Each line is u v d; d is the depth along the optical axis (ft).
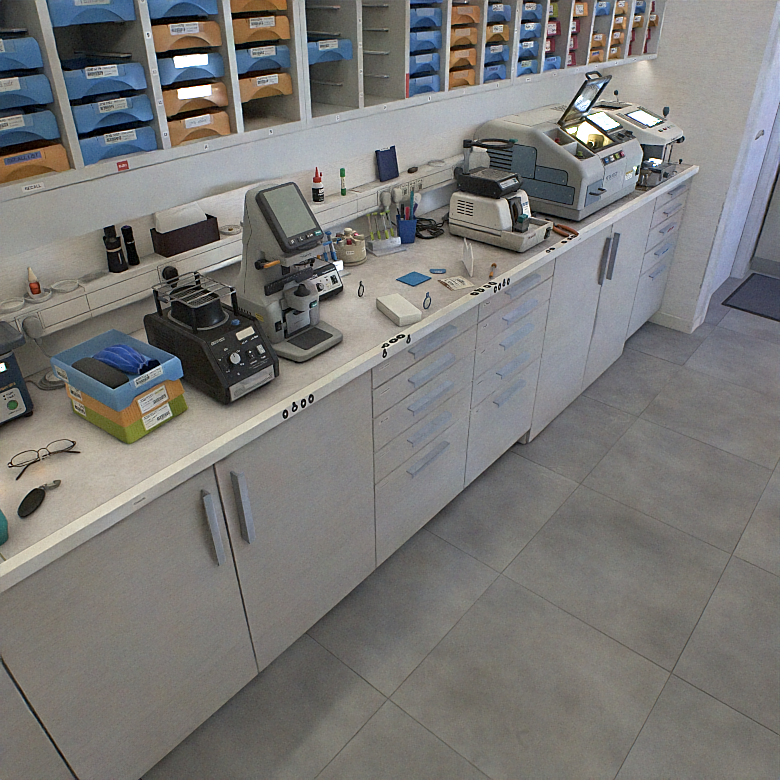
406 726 5.651
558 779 5.236
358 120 5.591
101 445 4.247
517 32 6.913
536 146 7.792
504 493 8.217
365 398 5.452
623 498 8.109
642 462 8.704
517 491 8.246
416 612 6.692
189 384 4.875
